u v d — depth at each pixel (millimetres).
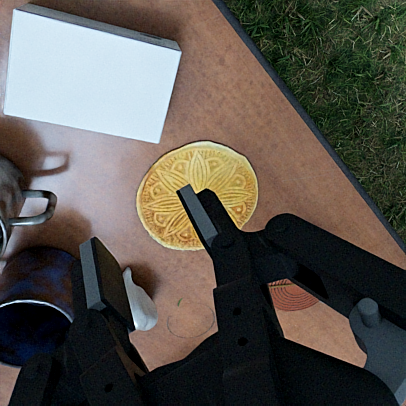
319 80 1207
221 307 122
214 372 115
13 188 372
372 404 96
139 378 122
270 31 1125
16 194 374
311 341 572
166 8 364
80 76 331
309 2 1110
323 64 1189
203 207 171
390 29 1178
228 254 142
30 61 320
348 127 1287
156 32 370
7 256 439
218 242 147
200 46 382
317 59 1180
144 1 358
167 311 507
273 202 467
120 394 113
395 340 110
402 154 1359
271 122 425
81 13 354
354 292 118
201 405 109
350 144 1314
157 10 363
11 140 389
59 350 144
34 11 316
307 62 1178
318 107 1242
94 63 329
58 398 137
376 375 106
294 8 1110
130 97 344
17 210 372
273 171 450
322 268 125
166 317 511
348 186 474
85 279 159
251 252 145
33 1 344
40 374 134
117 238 452
